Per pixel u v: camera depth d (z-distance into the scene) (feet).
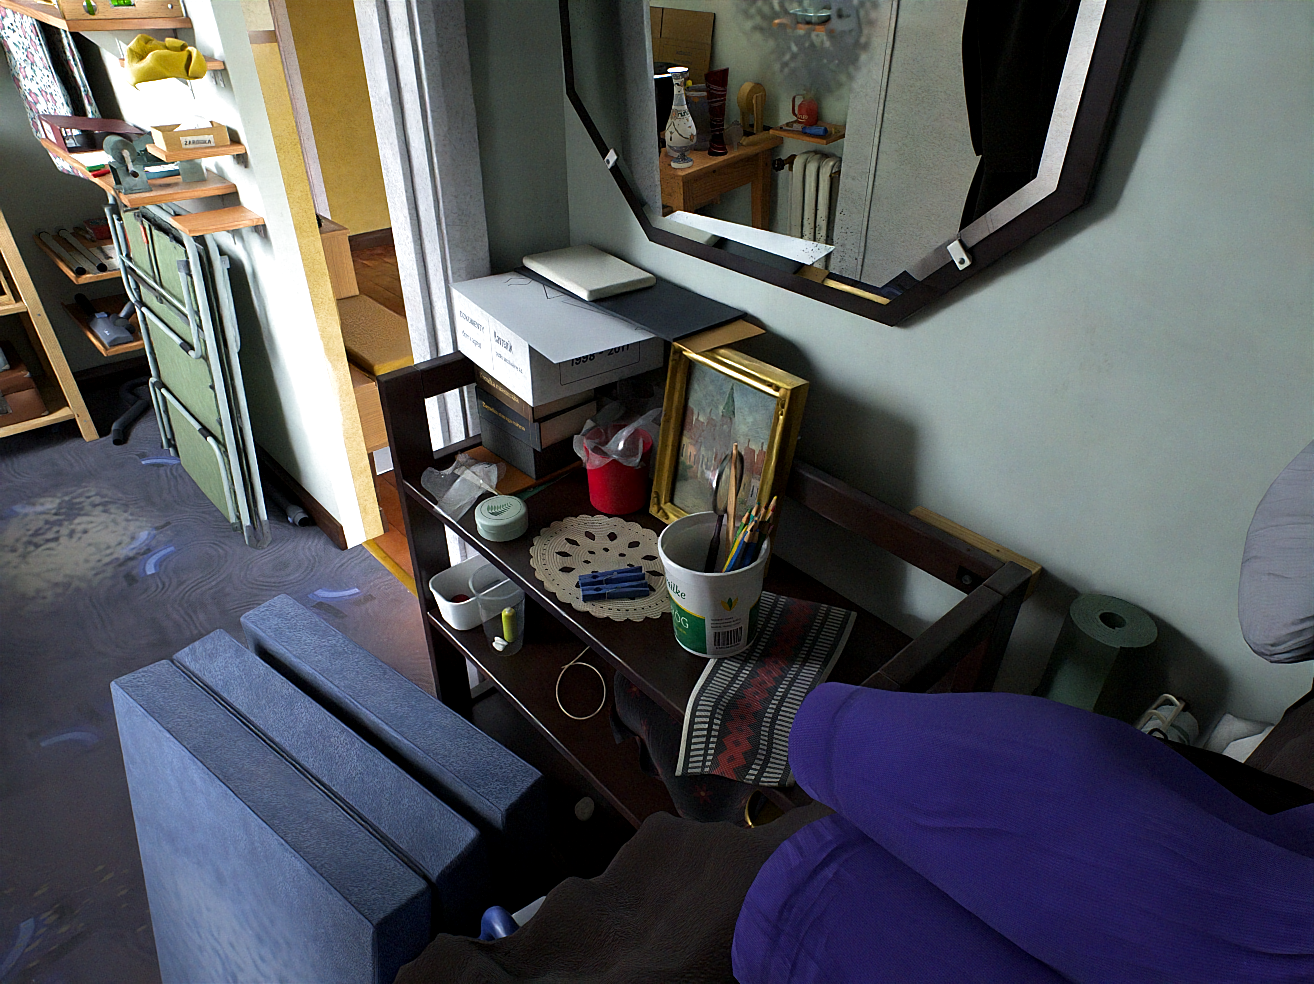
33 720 6.600
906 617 3.122
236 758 3.608
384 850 3.286
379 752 3.671
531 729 4.351
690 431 3.114
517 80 3.287
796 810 1.429
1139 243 2.080
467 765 3.623
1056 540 2.547
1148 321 2.131
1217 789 1.021
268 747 3.688
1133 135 2.006
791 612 2.873
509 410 3.425
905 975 0.701
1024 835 0.698
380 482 9.454
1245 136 1.853
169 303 7.736
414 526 3.703
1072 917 0.662
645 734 3.152
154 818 4.103
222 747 3.654
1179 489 2.228
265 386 8.428
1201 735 2.445
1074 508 2.465
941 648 2.113
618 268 3.353
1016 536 2.644
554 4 3.260
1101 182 2.092
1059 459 2.442
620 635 2.784
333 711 4.114
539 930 1.269
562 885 1.322
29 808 5.959
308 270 6.985
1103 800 0.693
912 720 0.815
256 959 3.774
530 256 3.468
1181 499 2.234
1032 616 2.713
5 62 9.277
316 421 7.621
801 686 2.591
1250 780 1.084
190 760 3.597
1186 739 2.057
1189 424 2.151
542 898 3.161
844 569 3.270
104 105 8.842
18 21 7.966
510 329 2.999
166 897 4.346
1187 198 1.973
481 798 3.490
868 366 2.820
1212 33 1.831
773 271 2.917
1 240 8.733
